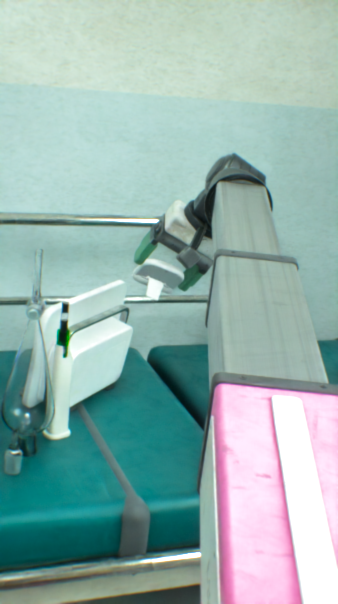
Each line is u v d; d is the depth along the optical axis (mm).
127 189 1826
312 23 1848
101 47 1709
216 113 1839
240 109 1855
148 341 1964
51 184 1765
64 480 1271
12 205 1751
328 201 2007
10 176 1731
